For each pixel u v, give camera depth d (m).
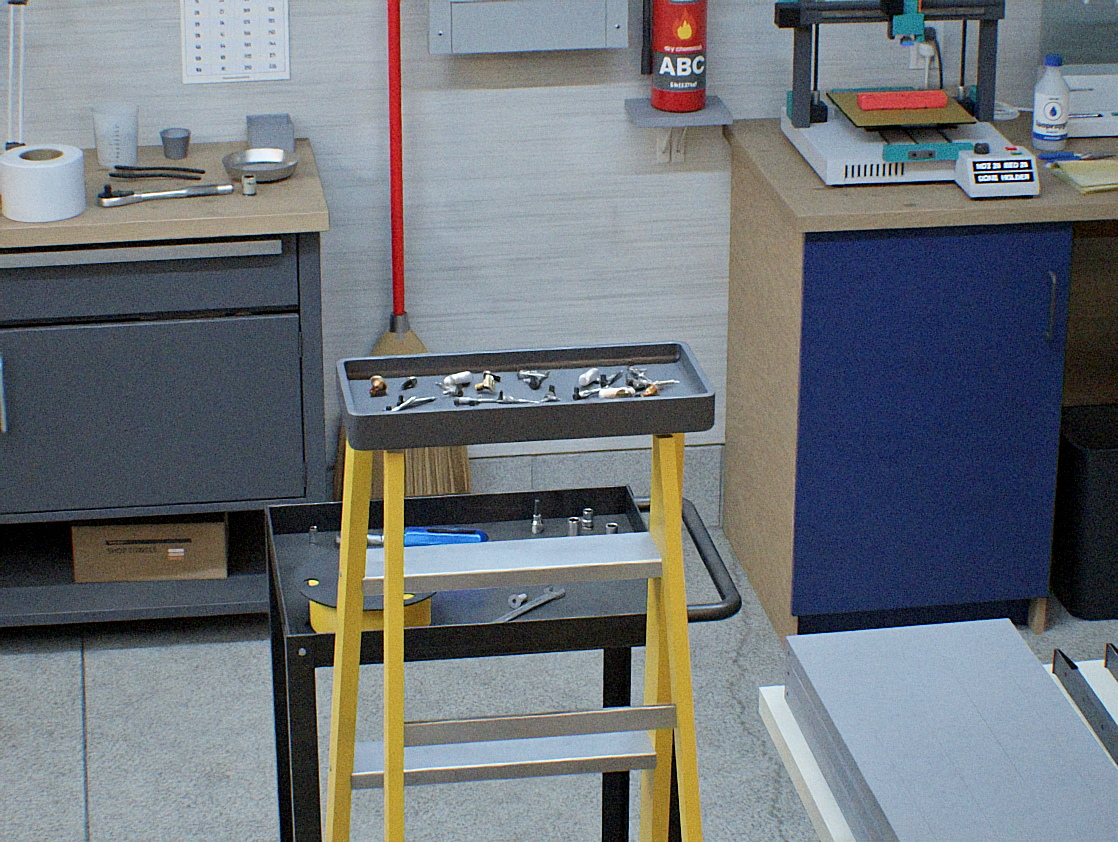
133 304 5.362
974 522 5.594
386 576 3.044
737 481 6.034
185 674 5.562
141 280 5.348
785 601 5.645
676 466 3.172
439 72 5.762
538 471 6.102
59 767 5.203
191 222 5.272
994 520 5.599
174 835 4.980
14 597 5.619
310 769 3.825
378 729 5.358
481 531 4.068
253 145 5.628
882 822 3.320
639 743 3.460
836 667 3.660
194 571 5.696
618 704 4.353
